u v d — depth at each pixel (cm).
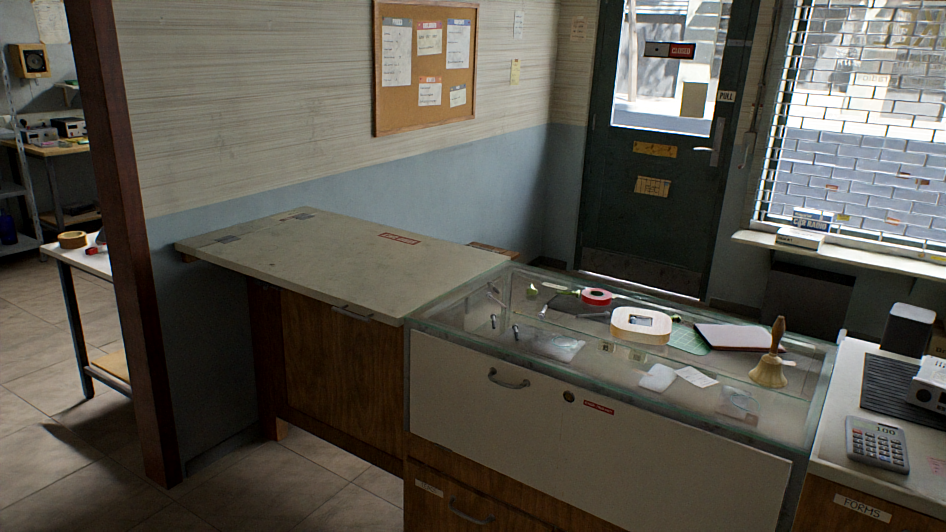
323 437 256.3
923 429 134.6
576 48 424.8
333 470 259.9
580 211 460.9
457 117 350.4
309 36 255.2
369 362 229.7
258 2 232.5
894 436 128.8
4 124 456.9
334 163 282.3
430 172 343.5
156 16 203.1
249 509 238.3
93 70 194.0
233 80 231.1
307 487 250.2
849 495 121.8
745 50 374.5
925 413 139.3
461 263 215.1
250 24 231.8
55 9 470.0
